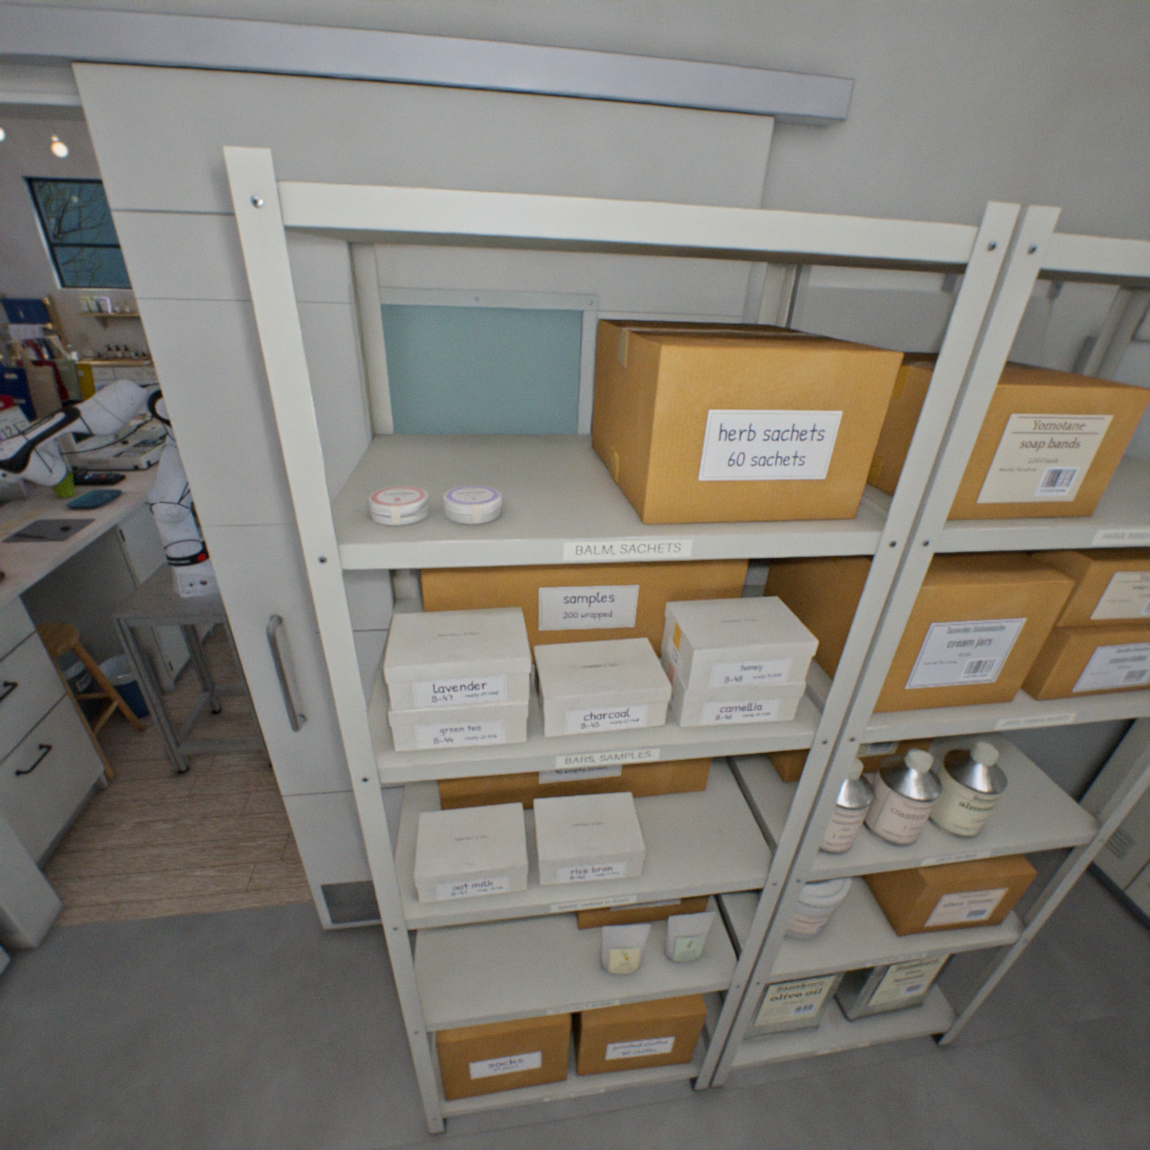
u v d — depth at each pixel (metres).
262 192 0.440
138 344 6.049
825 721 0.826
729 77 0.857
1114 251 0.560
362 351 0.892
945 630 0.814
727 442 0.632
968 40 0.920
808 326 1.110
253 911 1.788
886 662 0.786
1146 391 0.677
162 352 0.936
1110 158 1.037
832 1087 1.449
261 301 0.476
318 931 1.744
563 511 0.697
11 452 1.566
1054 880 1.230
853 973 1.456
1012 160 1.017
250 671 1.256
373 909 1.719
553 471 0.831
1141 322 1.176
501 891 0.960
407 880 0.976
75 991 1.563
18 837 1.730
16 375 2.883
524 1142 1.335
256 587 1.162
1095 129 1.010
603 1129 1.361
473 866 0.926
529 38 0.844
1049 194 1.053
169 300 0.903
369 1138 1.327
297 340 0.494
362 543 0.598
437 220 0.470
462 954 1.207
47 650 1.991
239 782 2.229
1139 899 1.836
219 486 1.054
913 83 0.939
